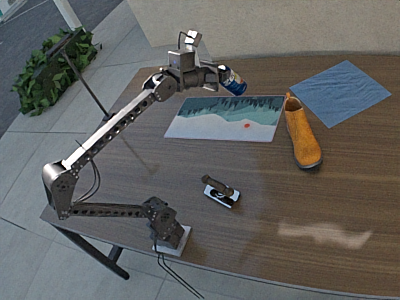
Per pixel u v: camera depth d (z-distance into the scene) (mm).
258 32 1778
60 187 830
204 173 1427
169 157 1564
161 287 2038
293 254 1063
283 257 1069
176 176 1471
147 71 2175
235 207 1264
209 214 1283
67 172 837
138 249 1286
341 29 1576
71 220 1515
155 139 1685
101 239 1397
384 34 1493
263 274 1053
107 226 1415
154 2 3681
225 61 1934
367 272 930
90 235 1421
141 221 1371
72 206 895
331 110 1411
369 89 1412
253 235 1161
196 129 1623
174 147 1597
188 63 981
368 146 1227
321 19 1577
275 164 1331
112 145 1779
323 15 1555
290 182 1251
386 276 896
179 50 995
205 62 1042
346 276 949
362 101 1382
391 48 1535
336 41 1643
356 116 1342
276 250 1094
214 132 1567
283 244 1099
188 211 1325
